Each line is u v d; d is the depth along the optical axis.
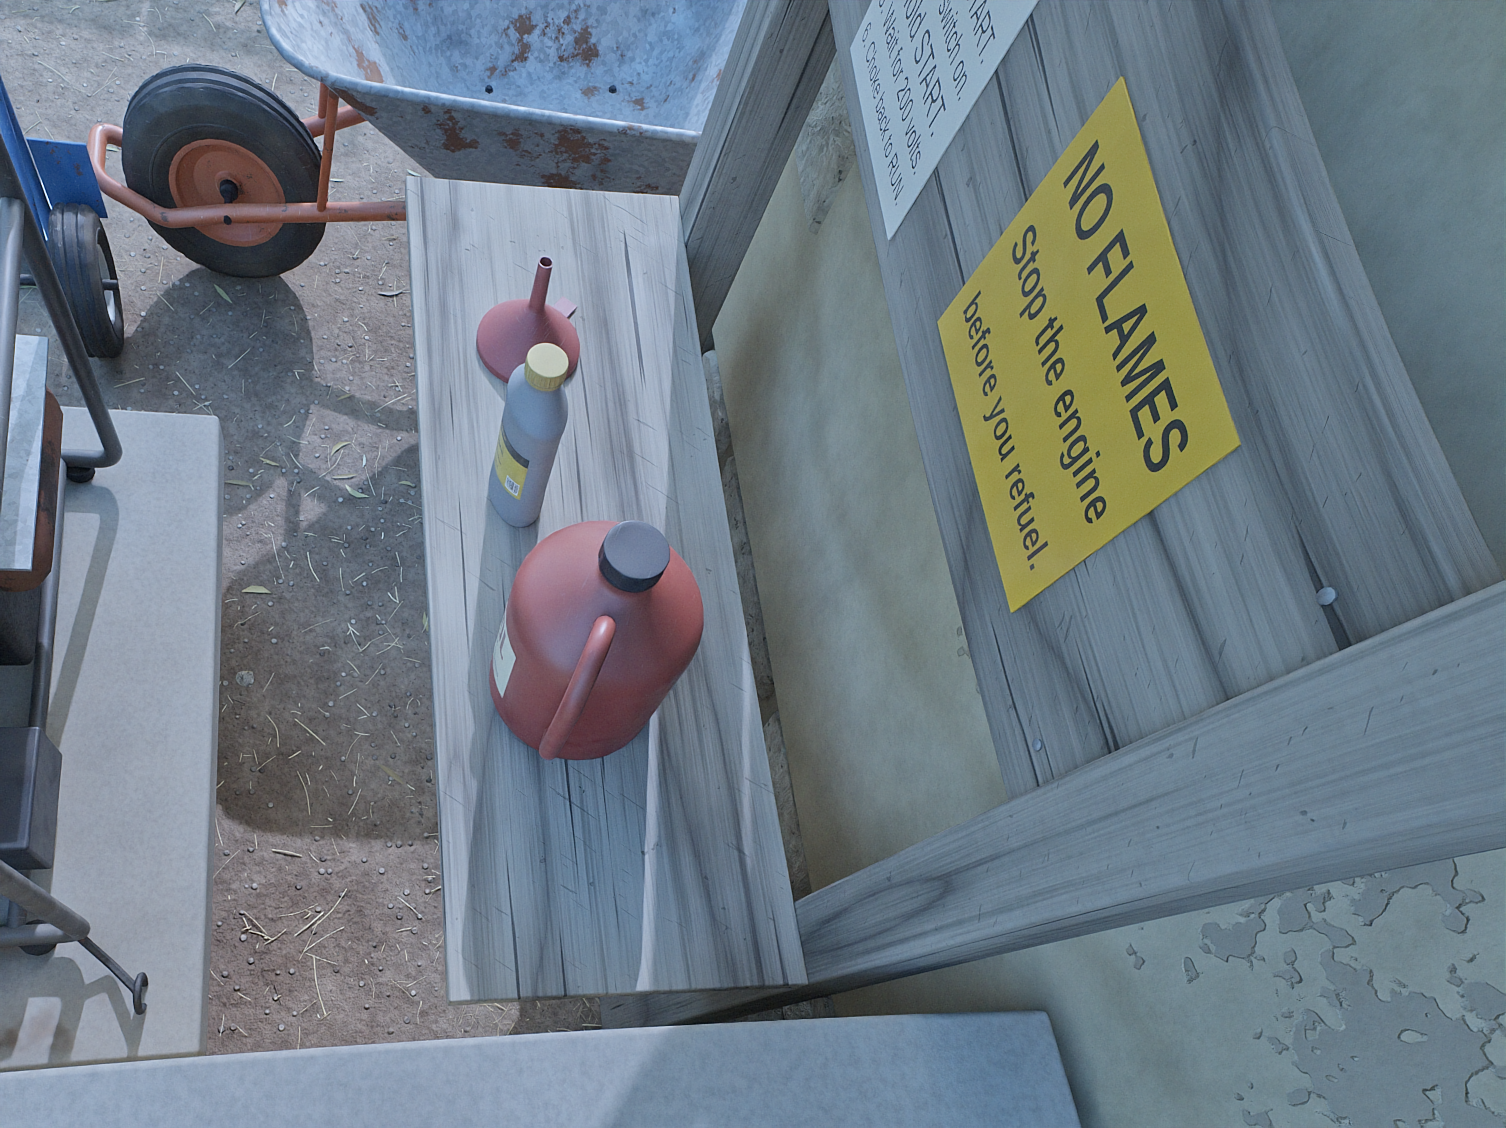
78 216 1.764
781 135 1.067
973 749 0.878
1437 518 0.415
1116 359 0.557
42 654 1.319
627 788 0.932
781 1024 0.727
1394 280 0.557
